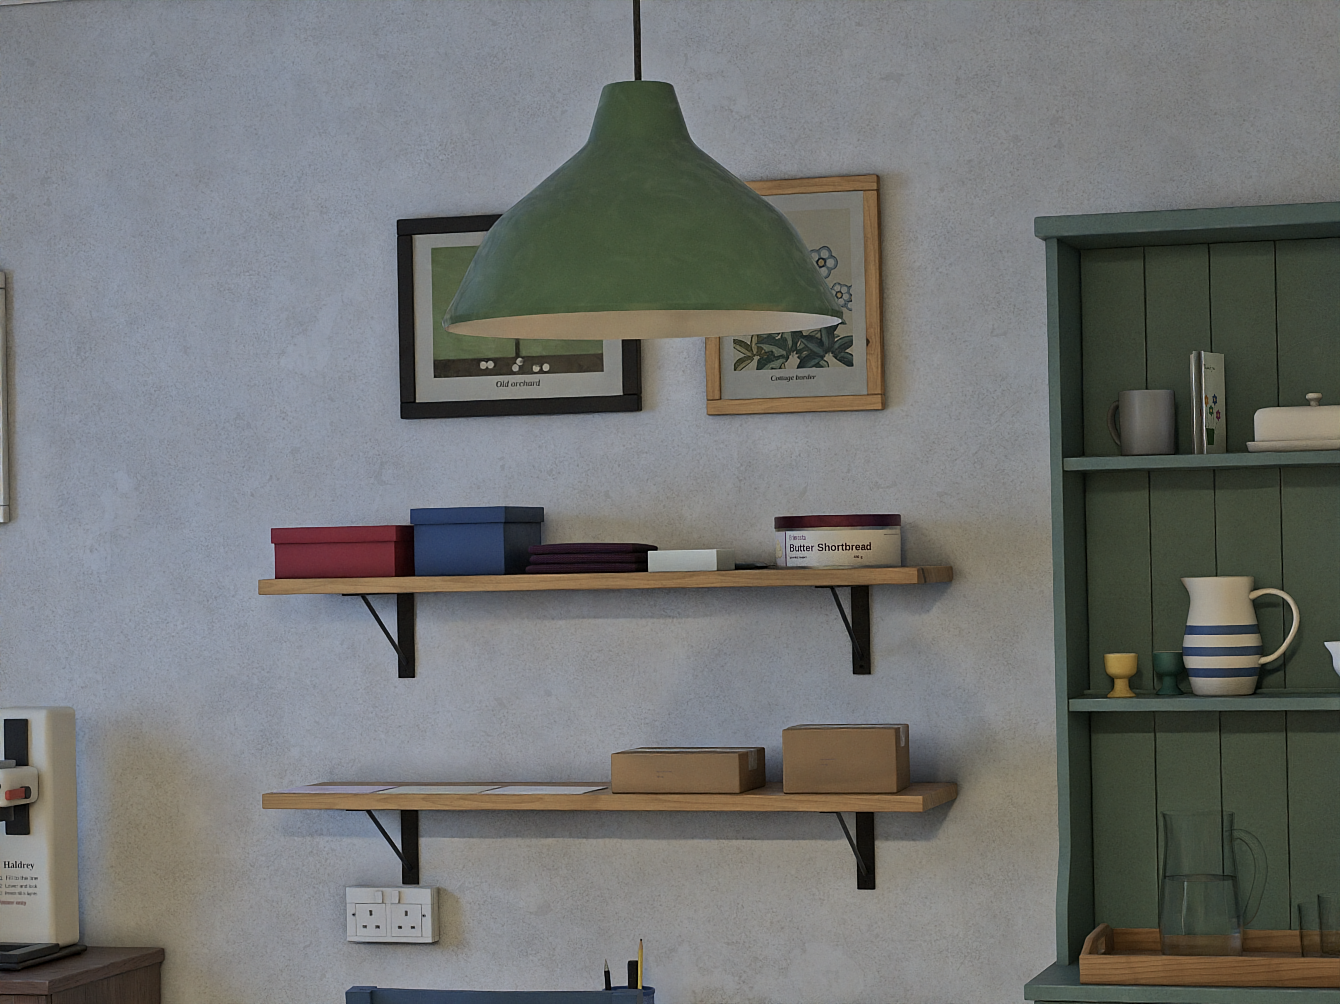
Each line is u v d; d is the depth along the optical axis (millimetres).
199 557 5165
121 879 5200
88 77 5232
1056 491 4536
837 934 4849
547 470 4993
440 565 4810
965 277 4801
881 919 4829
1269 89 4672
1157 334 4680
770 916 4880
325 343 5105
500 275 2592
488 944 5013
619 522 4957
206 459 5163
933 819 4807
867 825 4833
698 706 4917
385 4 5080
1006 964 4773
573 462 4980
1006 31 4787
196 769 5163
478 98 5032
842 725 4708
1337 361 4604
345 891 5085
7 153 5274
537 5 5005
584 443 4975
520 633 5003
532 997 4188
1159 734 4673
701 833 4913
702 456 4919
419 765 5050
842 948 4846
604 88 2687
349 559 4841
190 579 5170
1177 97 4711
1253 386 4638
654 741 4937
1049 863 4755
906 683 4821
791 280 2594
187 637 5170
